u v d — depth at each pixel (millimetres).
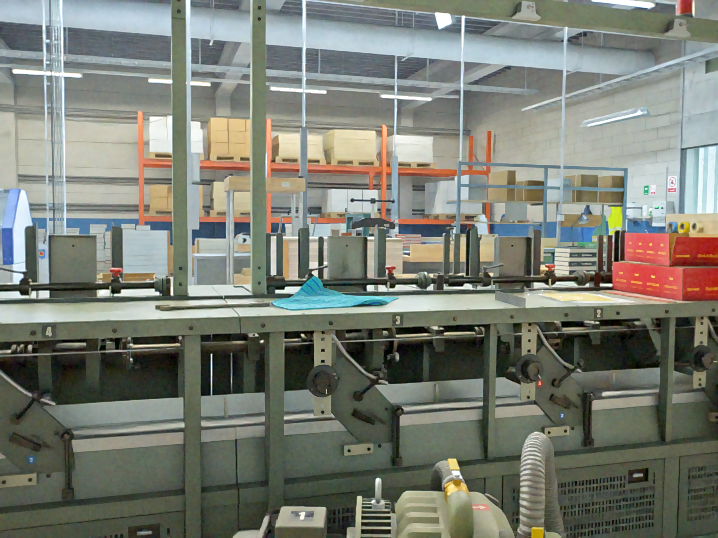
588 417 2183
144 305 1989
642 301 2214
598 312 2085
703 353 2255
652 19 2593
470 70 13900
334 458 1954
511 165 8732
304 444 1936
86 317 1719
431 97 15504
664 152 11478
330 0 2265
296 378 2807
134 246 12150
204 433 1859
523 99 15843
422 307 1996
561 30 10788
